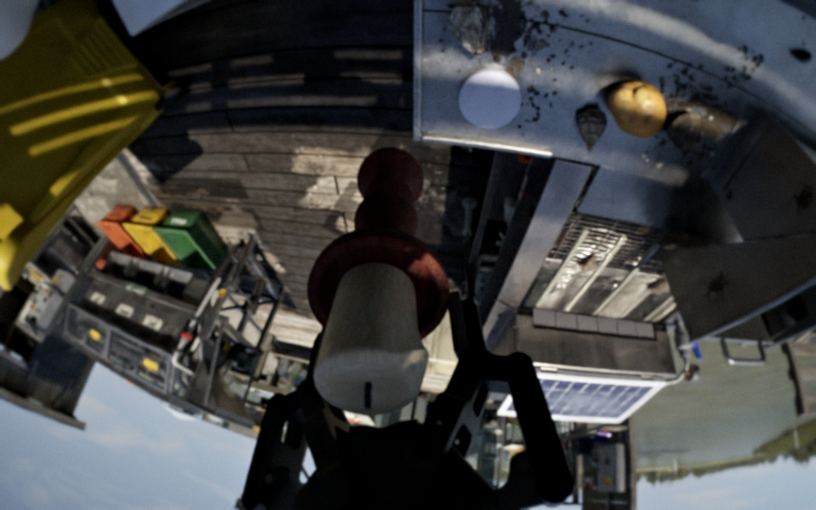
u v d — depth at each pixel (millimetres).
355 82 1270
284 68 1243
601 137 412
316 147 1603
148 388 1837
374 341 102
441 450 100
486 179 1593
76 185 1026
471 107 404
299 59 1202
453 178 1629
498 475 6200
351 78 1260
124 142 1340
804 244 219
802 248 223
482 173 1567
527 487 91
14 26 140
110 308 2102
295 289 3047
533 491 89
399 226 206
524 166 1239
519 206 744
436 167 1591
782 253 257
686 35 254
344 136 1522
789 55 192
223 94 1377
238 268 2213
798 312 333
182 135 1633
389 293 128
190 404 1842
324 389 107
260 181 1878
